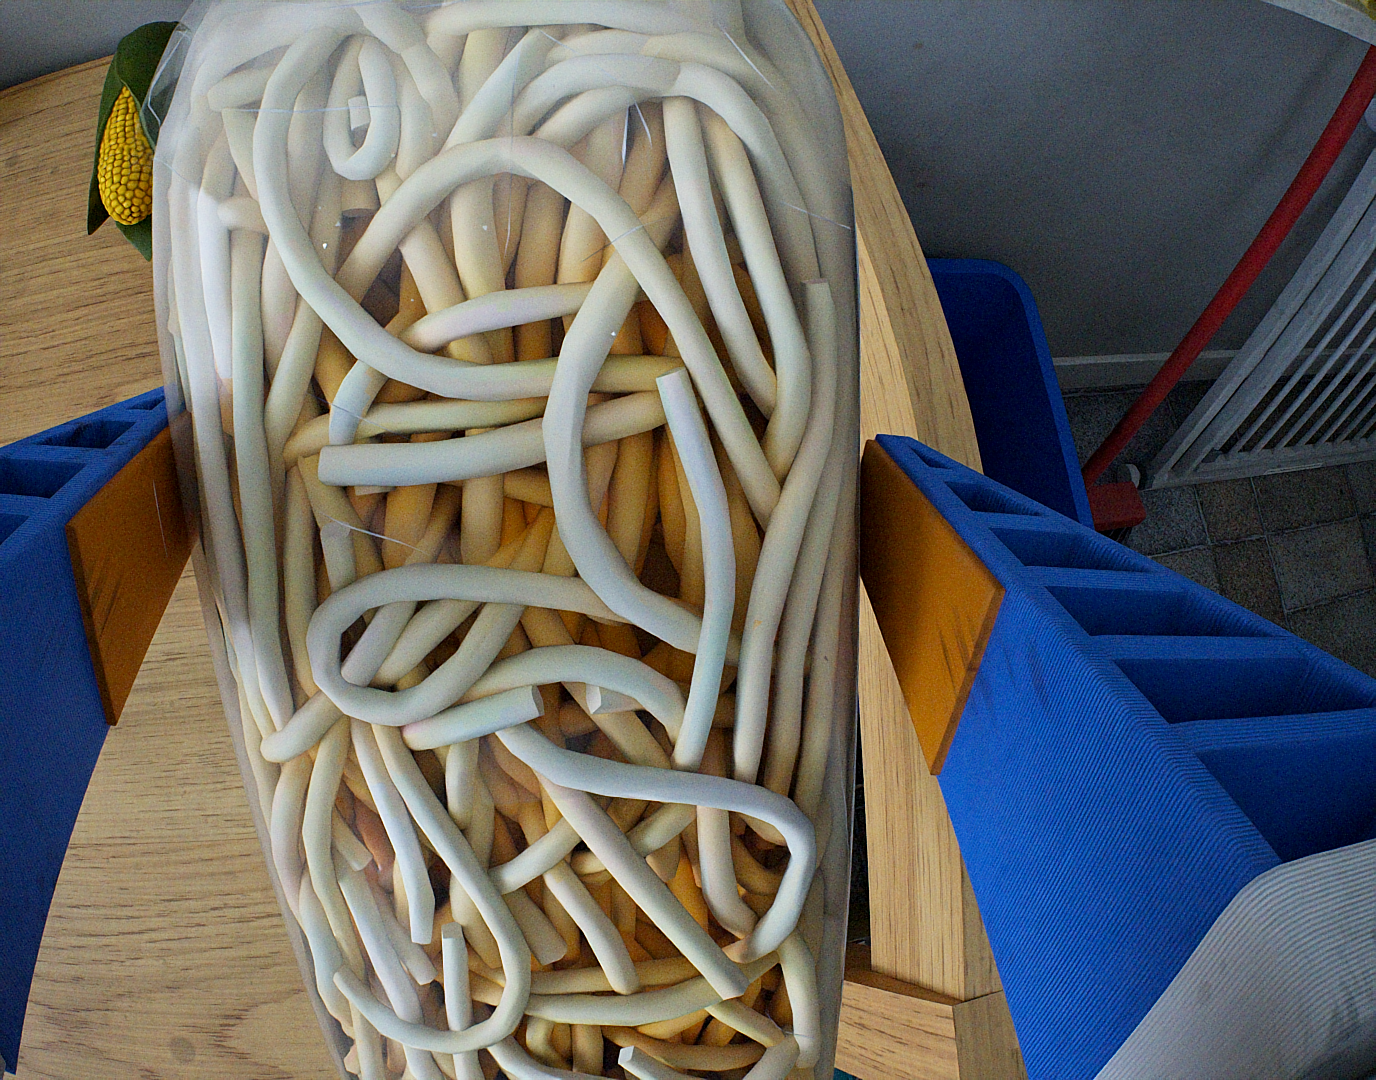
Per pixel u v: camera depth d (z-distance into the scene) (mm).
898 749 288
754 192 73
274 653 81
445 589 77
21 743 55
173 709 410
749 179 72
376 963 89
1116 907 52
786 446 79
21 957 50
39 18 472
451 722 80
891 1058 257
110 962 368
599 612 80
